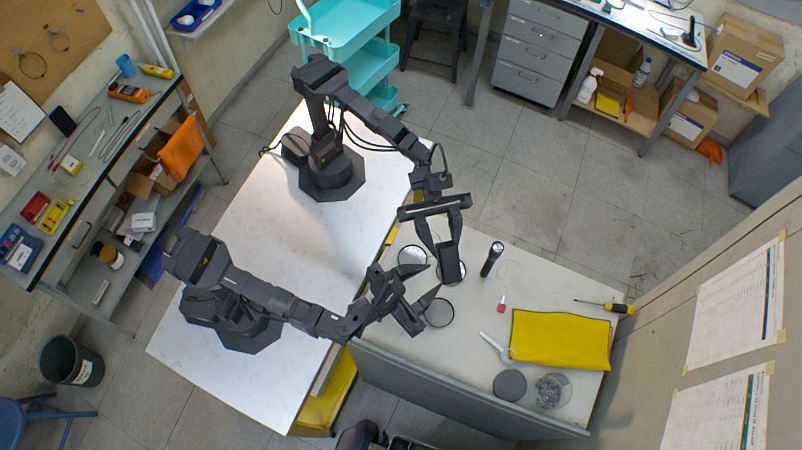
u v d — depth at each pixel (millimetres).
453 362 1157
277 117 2629
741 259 735
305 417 1725
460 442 1903
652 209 2455
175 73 1656
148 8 1572
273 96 2702
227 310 1019
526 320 1205
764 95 2173
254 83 2751
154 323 2067
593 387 1133
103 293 1791
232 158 2496
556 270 1276
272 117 2629
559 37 2138
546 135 2641
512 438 1674
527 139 2619
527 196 2450
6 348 1563
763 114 2101
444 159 774
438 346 1174
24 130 1302
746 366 599
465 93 2754
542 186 2482
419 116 2658
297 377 1120
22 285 1239
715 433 603
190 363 1116
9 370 1609
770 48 1827
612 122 2724
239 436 1867
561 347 1175
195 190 2333
